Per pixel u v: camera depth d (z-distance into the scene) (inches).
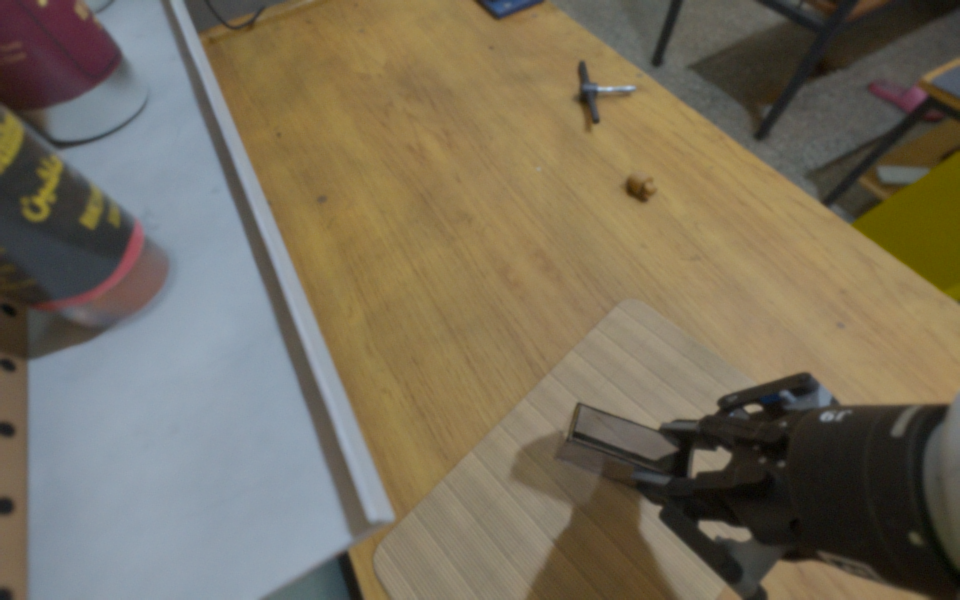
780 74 72.74
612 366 16.42
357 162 23.32
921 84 43.26
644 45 79.91
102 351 6.12
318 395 5.52
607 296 18.03
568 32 27.42
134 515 5.01
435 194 21.70
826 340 16.33
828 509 6.88
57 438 5.55
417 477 15.19
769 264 18.10
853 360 15.89
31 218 4.66
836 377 15.64
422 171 22.57
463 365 17.08
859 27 76.77
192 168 7.85
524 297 18.35
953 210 29.38
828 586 12.79
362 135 24.36
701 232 19.18
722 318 17.11
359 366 17.45
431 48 27.89
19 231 4.62
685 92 72.73
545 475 14.76
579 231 19.79
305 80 27.35
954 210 29.34
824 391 9.72
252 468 5.14
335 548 4.65
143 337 6.17
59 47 7.26
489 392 16.45
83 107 7.93
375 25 29.77
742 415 11.10
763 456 9.18
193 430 5.44
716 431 10.72
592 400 15.86
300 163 23.66
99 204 5.39
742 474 8.83
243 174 6.88
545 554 13.65
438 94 25.56
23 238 4.68
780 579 12.95
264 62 28.70
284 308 6.21
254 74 28.13
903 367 15.62
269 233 6.40
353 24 30.06
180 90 9.06
